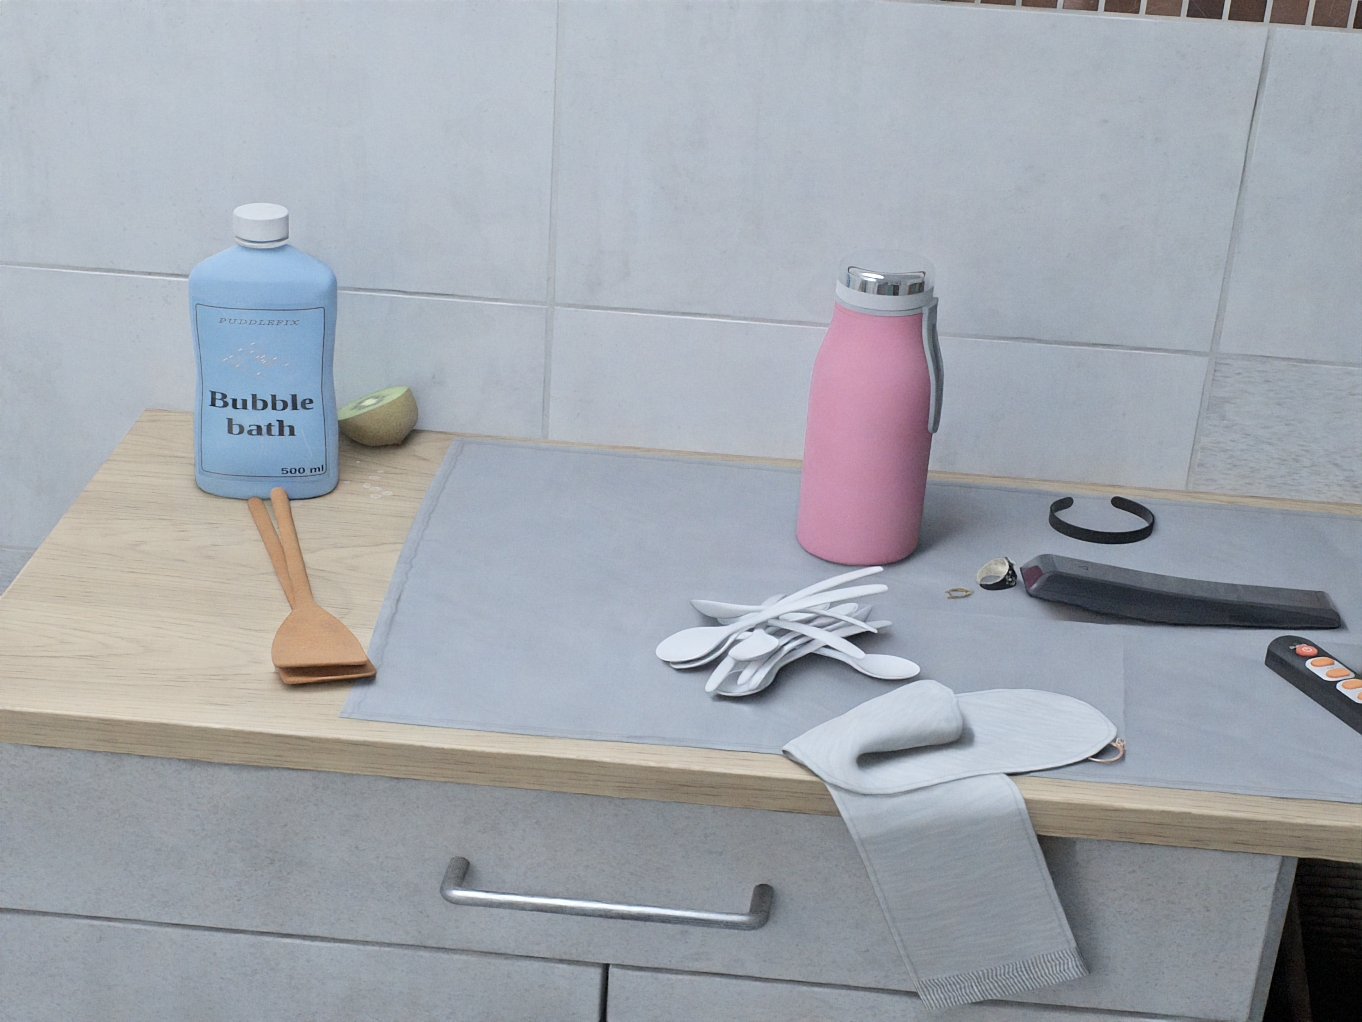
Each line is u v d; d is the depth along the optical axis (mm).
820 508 1698
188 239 1820
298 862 1581
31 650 1578
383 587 1666
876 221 1763
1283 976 1811
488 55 1731
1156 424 1819
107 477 1788
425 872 1575
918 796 1481
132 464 1807
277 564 1672
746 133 1741
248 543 1711
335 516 1750
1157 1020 1578
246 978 1631
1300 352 1781
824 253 1778
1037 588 1643
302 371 1718
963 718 1547
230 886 1595
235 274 1683
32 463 1925
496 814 1548
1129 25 1678
